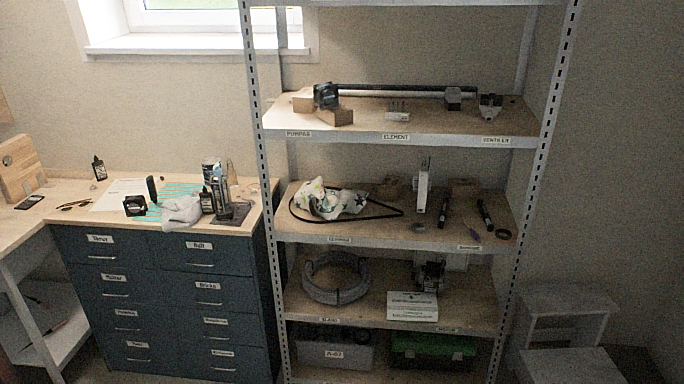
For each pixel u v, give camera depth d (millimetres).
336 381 2147
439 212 1835
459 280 2110
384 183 1934
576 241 2071
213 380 2280
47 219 1861
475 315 1914
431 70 1780
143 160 2190
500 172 1952
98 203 1955
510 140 1428
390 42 1749
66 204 1909
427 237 1686
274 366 2224
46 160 2274
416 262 2183
